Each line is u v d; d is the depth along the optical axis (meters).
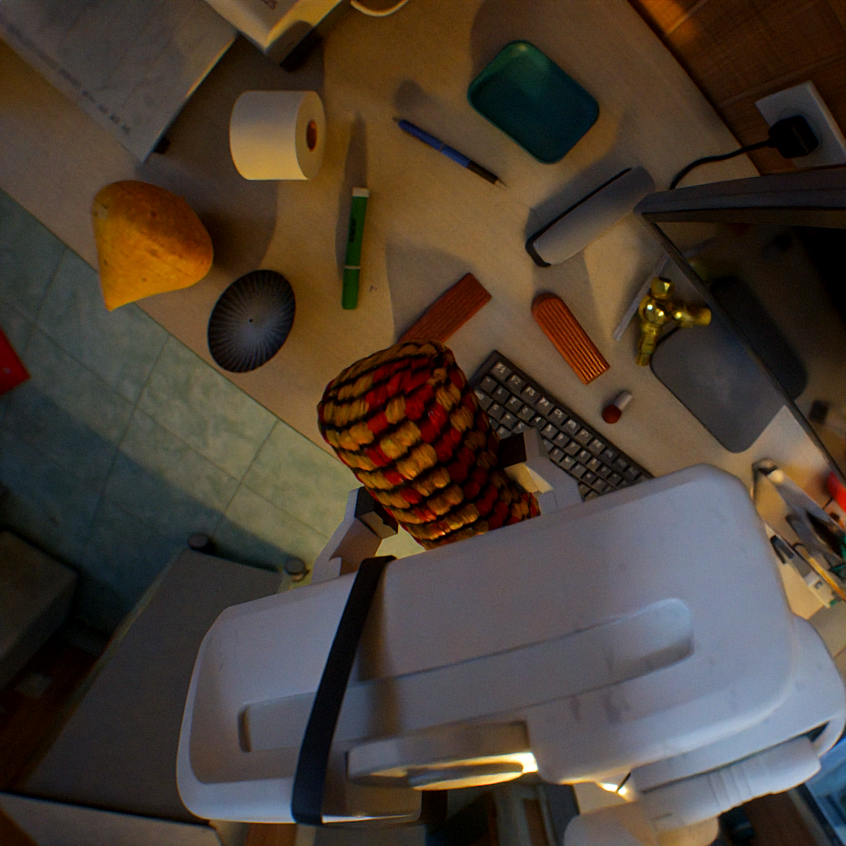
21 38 0.160
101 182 0.256
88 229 0.266
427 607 0.114
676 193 0.307
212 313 0.342
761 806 3.157
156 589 0.835
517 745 0.086
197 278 0.297
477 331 0.467
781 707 0.096
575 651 0.104
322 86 0.311
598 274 0.485
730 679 0.091
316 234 0.368
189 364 0.907
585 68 0.385
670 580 0.111
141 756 0.520
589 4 0.355
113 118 0.223
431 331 0.435
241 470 1.069
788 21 0.269
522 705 0.096
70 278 0.685
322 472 1.166
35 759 0.387
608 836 0.499
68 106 0.215
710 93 0.429
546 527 0.127
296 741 0.091
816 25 0.254
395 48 0.320
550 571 0.117
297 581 1.198
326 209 0.362
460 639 0.107
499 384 0.485
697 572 0.111
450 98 0.359
